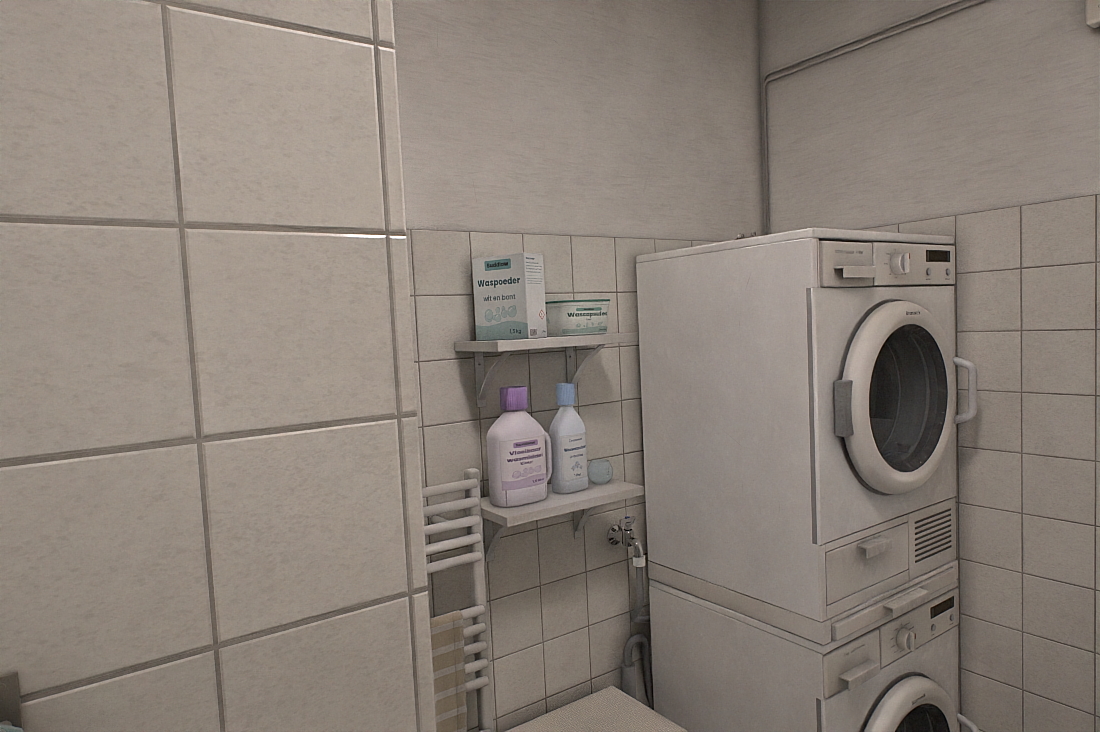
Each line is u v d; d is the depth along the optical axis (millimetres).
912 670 1750
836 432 1524
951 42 1802
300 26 532
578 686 1907
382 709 584
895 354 1785
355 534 566
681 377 1816
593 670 1936
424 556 602
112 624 472
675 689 1925
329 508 554
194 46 491
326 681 556
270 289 524
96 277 462
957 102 1801
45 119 444
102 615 469
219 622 510
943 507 1822
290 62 528
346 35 552
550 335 1713
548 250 1813
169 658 492
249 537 521
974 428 1821
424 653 604
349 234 557
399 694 592
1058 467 1674
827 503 1527
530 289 1566
